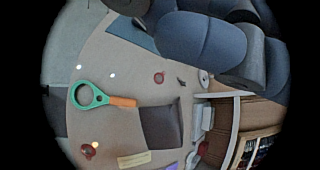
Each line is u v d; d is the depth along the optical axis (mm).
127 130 129
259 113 157
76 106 66
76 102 69
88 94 94
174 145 143
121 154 100
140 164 114
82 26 423
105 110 111
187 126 260
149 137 147
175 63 273
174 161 183
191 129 275
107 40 131
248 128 180
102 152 75
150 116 153
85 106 81
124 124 129
